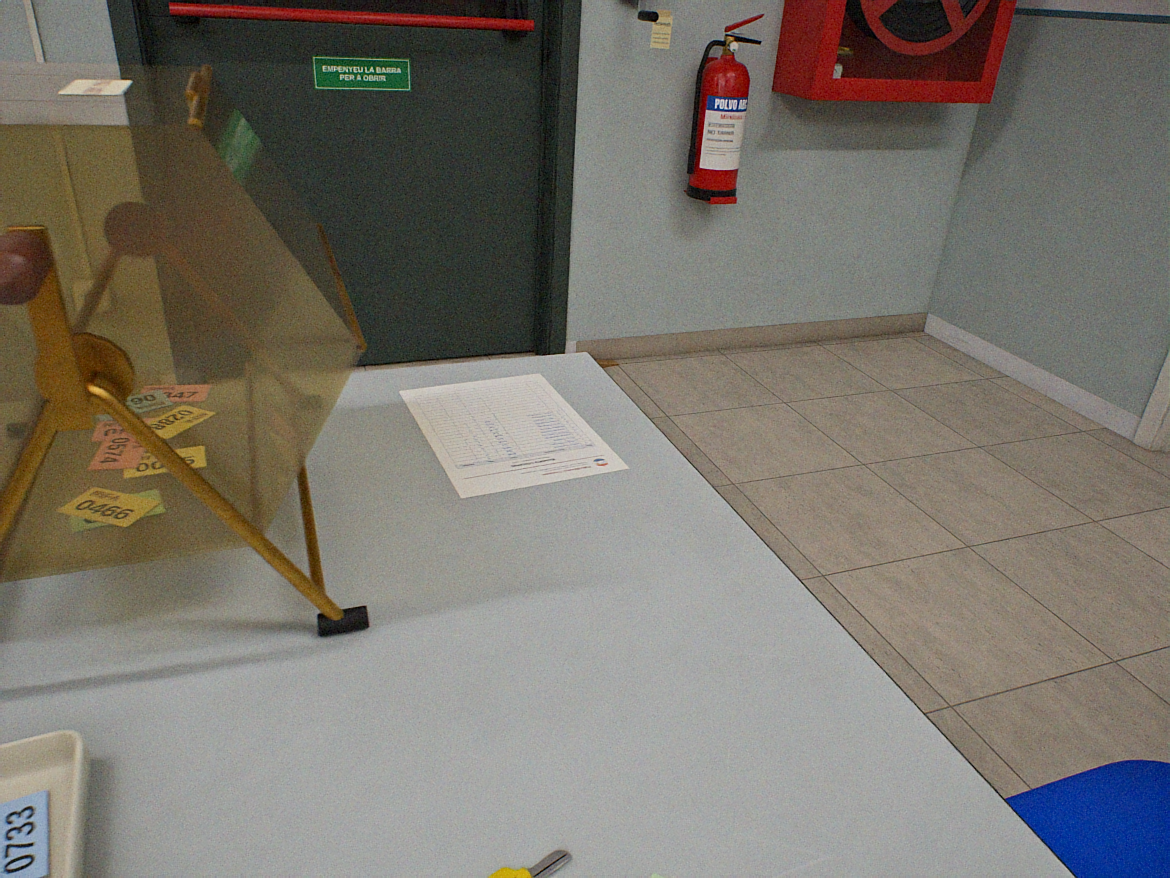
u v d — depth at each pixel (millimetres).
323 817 411
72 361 379
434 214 2562
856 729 480
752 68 2586
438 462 719
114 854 388
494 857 397
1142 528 2106
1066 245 2675
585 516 658
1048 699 1560
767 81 2622
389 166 2454
